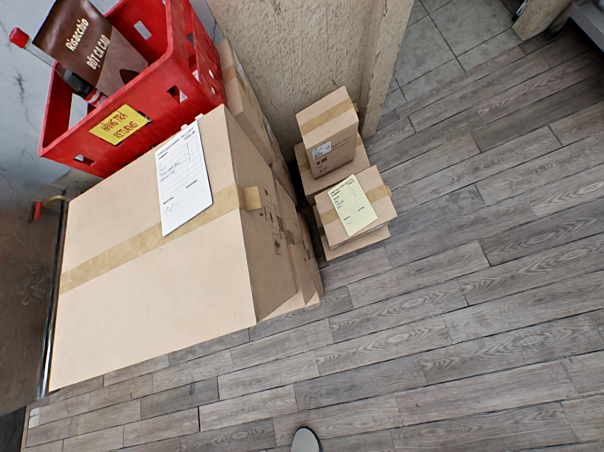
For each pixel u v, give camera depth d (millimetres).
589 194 869
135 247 403
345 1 629
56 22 385
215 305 319
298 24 642
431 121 1143
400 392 940
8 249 612
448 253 990
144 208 419
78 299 428
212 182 373
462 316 924
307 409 1050
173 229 374
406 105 1208
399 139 1181
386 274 1059
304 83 849
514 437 796
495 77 1082
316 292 861
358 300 1077
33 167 774
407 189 1111
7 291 589
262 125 727
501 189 973
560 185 906
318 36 696
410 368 946
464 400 864
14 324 584
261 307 321
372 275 1083
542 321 837
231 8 552
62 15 388
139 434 1339
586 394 760
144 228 407
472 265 950
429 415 891
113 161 490
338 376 1035
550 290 848
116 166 507
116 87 477
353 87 962
